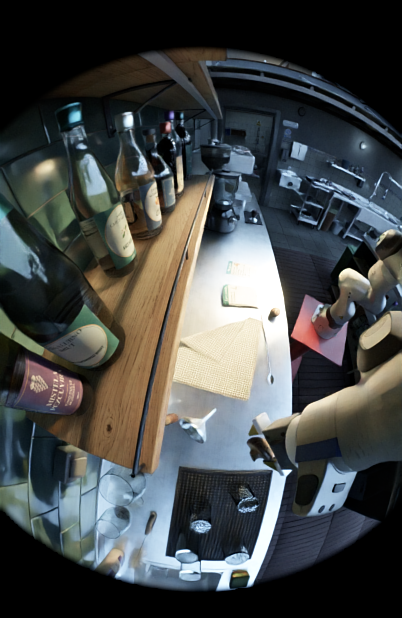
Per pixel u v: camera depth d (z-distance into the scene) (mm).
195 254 333
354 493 612
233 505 328
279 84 566
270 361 585
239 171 935
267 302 715
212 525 287
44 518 94
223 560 187
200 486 374
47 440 197
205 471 397
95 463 334
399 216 1921
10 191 99
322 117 1098
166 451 437
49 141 109
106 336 176
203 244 916
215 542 243
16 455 118
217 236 959
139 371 211
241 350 607
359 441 71
